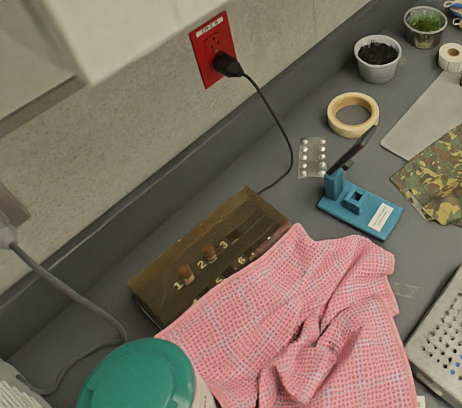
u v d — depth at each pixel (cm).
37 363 70.5
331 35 106.0
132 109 71.7
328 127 102.3
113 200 76.4
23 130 59.5
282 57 96.6
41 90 59.3
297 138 99.9
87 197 72.0
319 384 68.6
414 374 72.4
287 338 71.3
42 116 60.7
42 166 63.7
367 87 110.5
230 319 68.9
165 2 27.1
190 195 88.5
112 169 73.6
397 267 83.5
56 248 71.4
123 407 50.3
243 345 69.1
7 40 53.7
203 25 75.7
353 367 67.2
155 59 71.2
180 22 28.6
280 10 89.8
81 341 72.8
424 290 81.2
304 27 98.3
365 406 65.8
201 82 81.1
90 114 66.3
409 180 94.8
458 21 128.2
